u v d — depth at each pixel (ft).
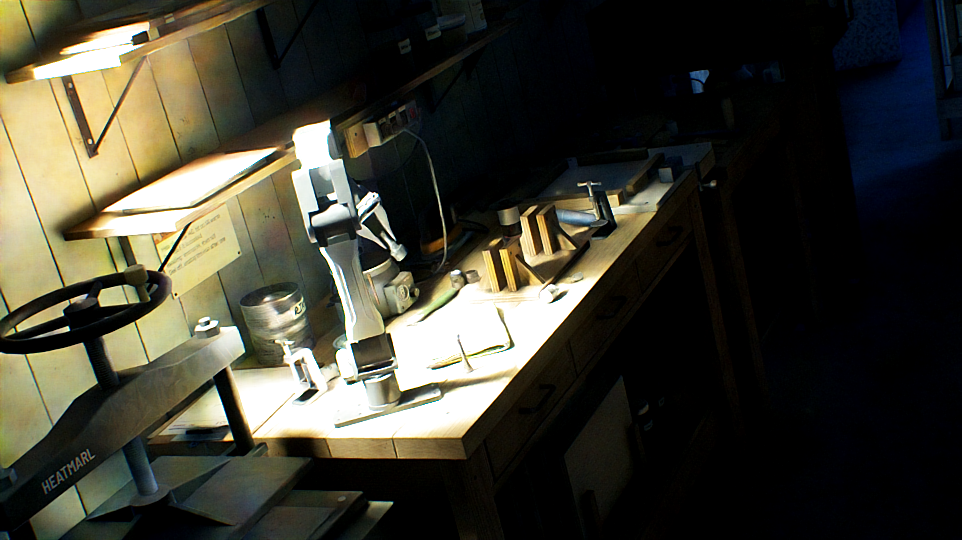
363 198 8.275
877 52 24.713
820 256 14.601
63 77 8.019
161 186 8.186
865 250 16.281
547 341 8.273
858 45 24.760
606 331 9.520
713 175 11.576
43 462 6.256
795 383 13.381
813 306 14.299
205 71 9.223
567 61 14.694
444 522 10.968
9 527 6.041
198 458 7.689
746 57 14.111
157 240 8.660
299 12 10.254
